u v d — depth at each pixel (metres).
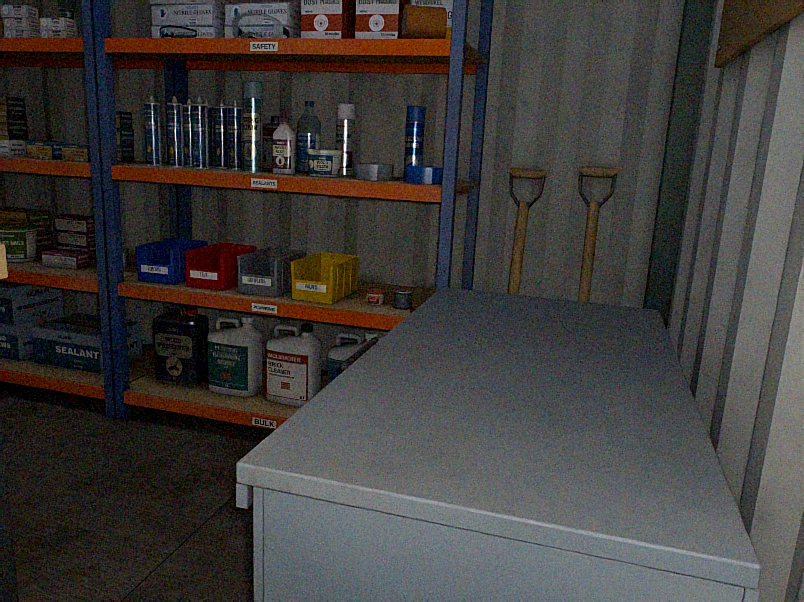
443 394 1.027
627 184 2.165
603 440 0.889
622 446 0.874
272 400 2.302
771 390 0.913
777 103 1.054
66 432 2.250
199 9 2.152
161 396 2.308
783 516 0.876
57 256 2.442
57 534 1.683
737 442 1.144
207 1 2.144
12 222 2.671
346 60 2.232
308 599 0.799
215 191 2.624
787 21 1.022
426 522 0.730
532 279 2.318
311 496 0.759
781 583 0.880
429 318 1.476
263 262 2.336
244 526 1.757
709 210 1.604
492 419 0.941
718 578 0.643
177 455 2.127
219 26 2.183
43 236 2.731
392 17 1.991
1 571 0.798
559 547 0.684
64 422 2.326
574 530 0.676
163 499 1.867
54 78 2.687
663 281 2.144
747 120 1.299
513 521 0.693
